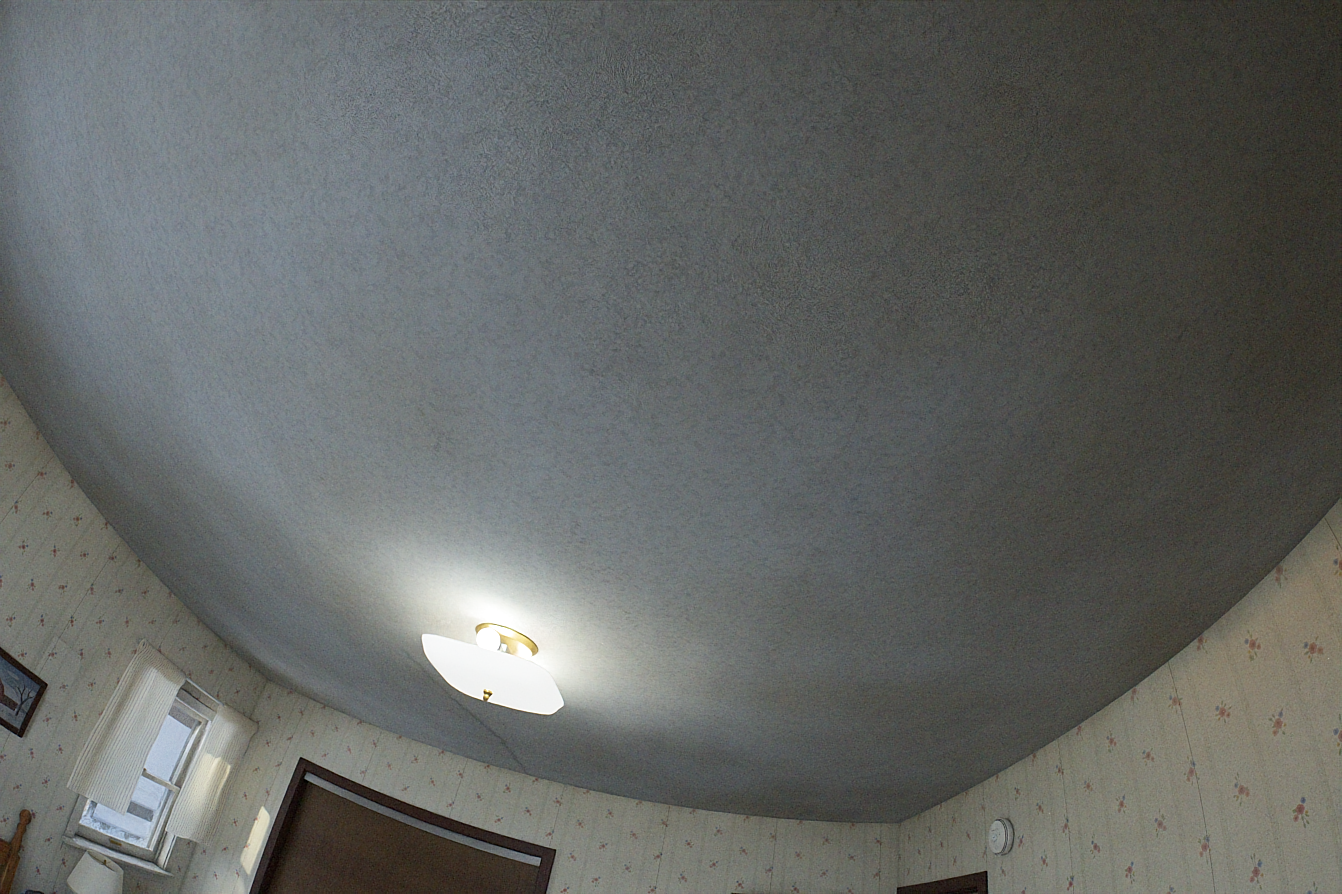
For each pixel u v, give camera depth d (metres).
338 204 0.522
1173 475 0.632
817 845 2.264
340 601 1.262
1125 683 1.077
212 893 1.478
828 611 0.921
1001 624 0.909
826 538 0.788
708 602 0.943
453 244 0.546
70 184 0.497
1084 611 0.865
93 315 0.689
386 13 0.385
